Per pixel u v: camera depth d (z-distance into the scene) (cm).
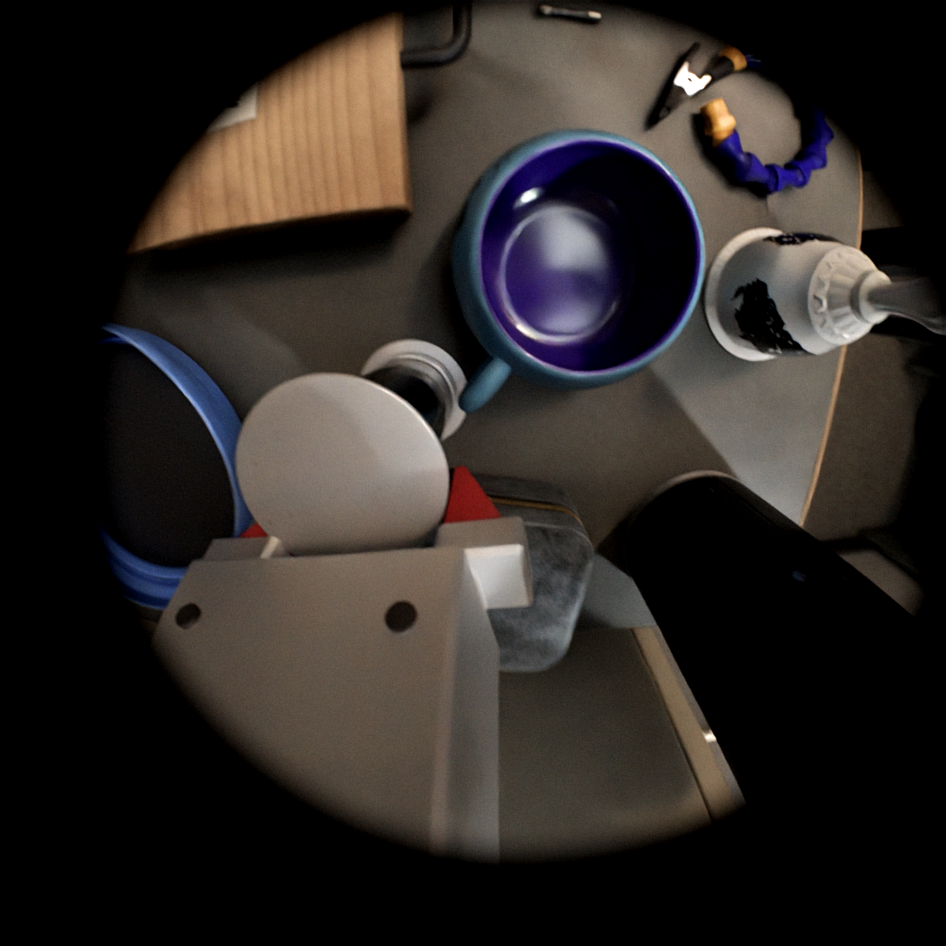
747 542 17.3
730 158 17.9
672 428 23.2
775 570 15.2
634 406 22.5
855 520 141.8
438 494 10.7
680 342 21.6
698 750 21.5
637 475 24.0
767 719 11.3
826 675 10.7
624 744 22.1
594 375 15.3
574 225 18.7
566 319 20.1
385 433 10.0
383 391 9.7
